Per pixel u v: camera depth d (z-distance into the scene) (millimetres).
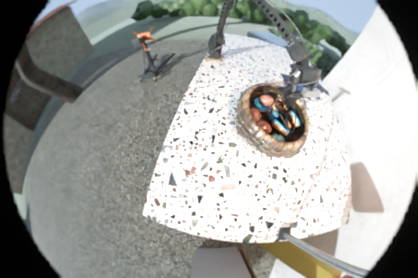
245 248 848
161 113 1593
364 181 279
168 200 362
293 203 349
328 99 643
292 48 257
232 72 675
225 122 509
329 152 444
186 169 417
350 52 370
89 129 1452
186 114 524
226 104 554
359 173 339
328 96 661
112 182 1114
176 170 413
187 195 374
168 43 2800
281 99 541
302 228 292
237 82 631
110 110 1635
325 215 298
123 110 1627
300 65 279
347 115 519
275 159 436
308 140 476
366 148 320
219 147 458
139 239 831
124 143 1369
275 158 438
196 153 445
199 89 597
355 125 436
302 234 278
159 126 1498
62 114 1655
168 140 466
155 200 357
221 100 564
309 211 323
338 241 255
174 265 718
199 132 485
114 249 675
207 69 684
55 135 1336
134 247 763
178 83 1879
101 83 2060
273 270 629
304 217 314
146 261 691
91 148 1295
